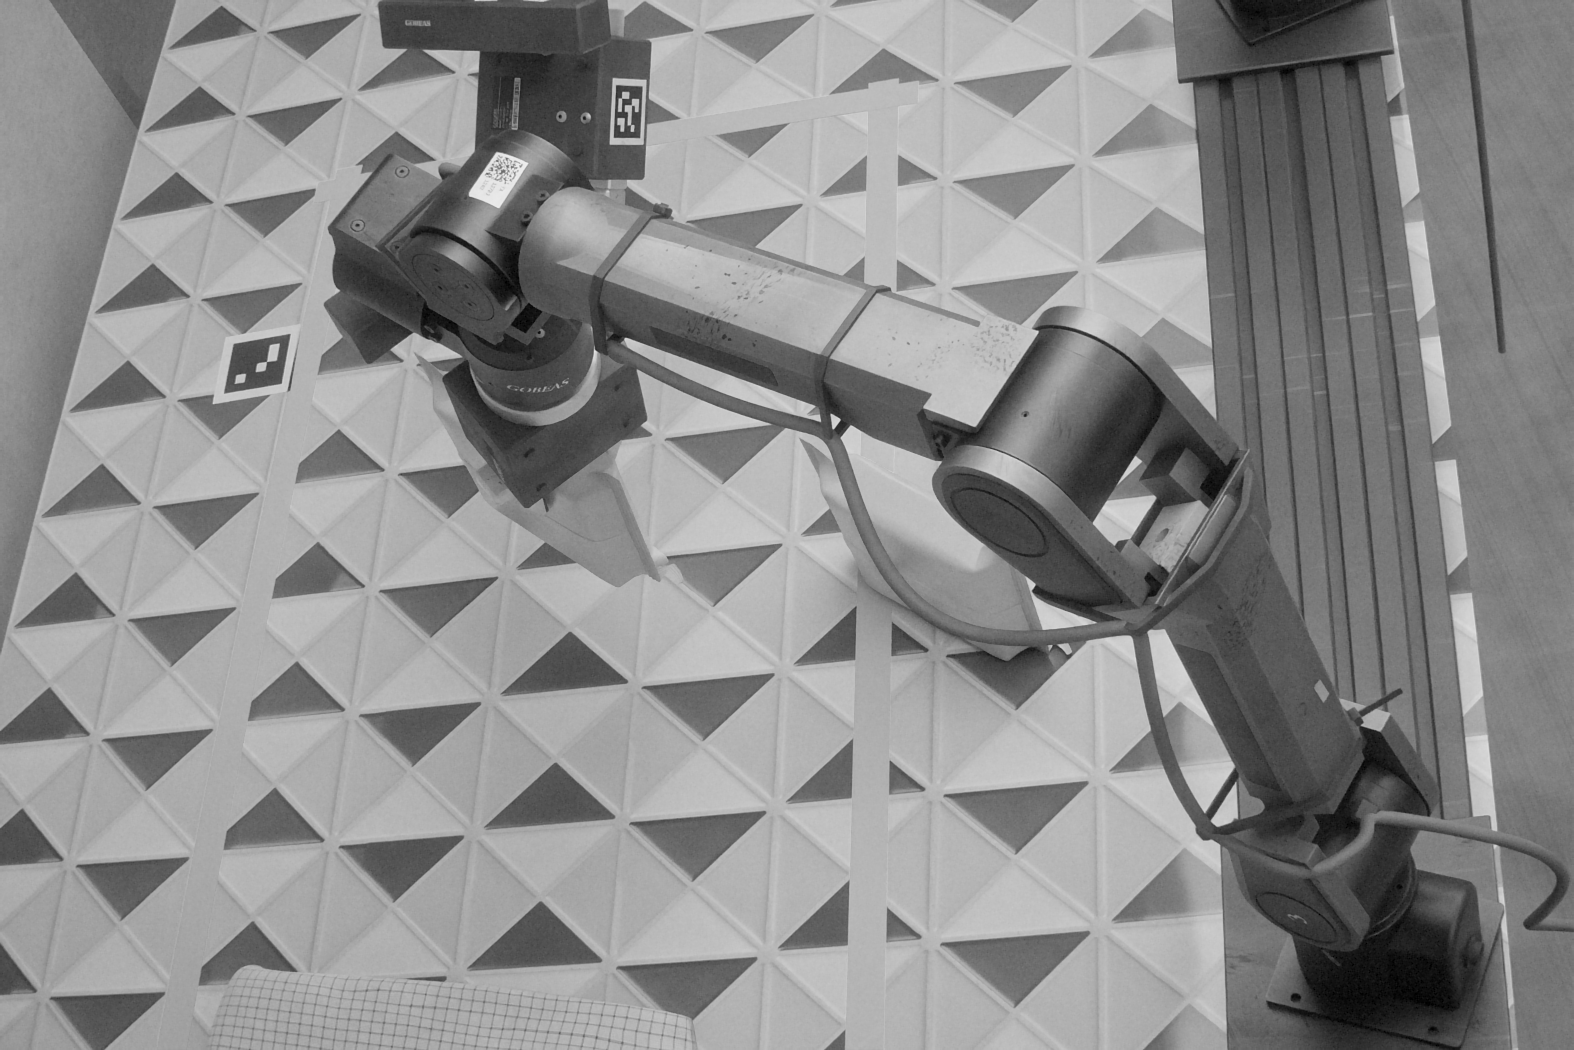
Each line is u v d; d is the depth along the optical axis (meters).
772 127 1.731
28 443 1.886
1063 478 0.930
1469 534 2.224
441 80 1.856
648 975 1.386
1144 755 1.378
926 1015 1.327
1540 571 2.182
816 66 1.753
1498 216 2.413
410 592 1.587
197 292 1.801
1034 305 1.578
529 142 1.080
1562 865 1.118
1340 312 1.459
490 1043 1.372
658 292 1.021
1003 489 0.928
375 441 1.669
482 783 1.490
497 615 1.558
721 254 1.023
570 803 1.465
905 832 1.393
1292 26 1.584
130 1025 1.461
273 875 1.494
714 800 1.439
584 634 1.531
